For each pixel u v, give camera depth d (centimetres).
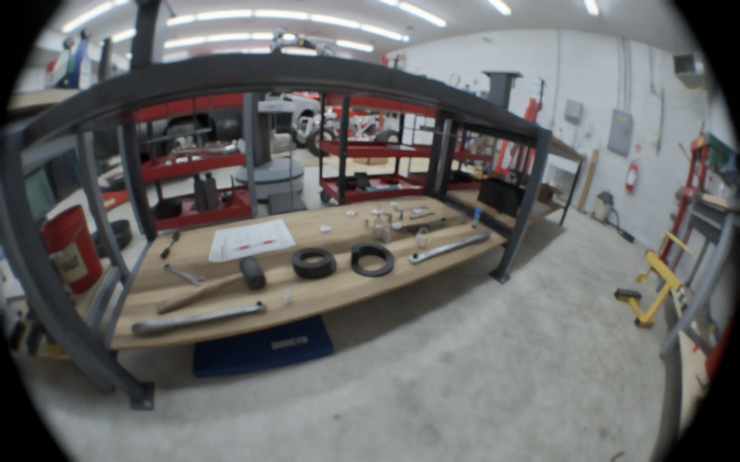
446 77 444.1
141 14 9.9
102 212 43.3
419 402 47.8
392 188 153.8
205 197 102.6
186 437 26.3
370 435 39.2
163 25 14.6
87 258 34.8
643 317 52.4
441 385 52.3
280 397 45.7
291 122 387.6
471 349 63.5
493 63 330.0
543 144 68.8
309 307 51.6
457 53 394.3
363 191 146.1
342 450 35.0
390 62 595.5
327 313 75.8
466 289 91.7
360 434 39.3
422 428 40.7
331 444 36.1
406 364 59.2
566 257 119.7
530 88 284.3
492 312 78.8
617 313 66.1
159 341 32.3
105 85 12.2
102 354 20.3
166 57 351.8
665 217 116.4
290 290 56.0
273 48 125.0
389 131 378.6
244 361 50.0
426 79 38.5
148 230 65.5
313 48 111.1
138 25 10.7
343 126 113.1
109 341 25.6
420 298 86.1
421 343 66.5
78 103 9.7
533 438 31.2
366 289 59.4
